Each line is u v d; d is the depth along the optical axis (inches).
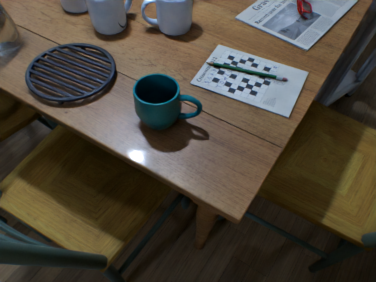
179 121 22.99
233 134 22.40
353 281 43.49
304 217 31.33
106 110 23.47
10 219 47.76
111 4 25.88
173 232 47.01
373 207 31.49
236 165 20.94
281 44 28.19
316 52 27.64
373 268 44.51
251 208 49.39
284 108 23.67
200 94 24.55
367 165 34.33
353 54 42.63
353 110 61.33
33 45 27.56
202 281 43.18
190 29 29.21
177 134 22.32
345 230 30.11
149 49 27.51
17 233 22.37
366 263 44.89
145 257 44.89
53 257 18.00
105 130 22.42
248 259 44.95
